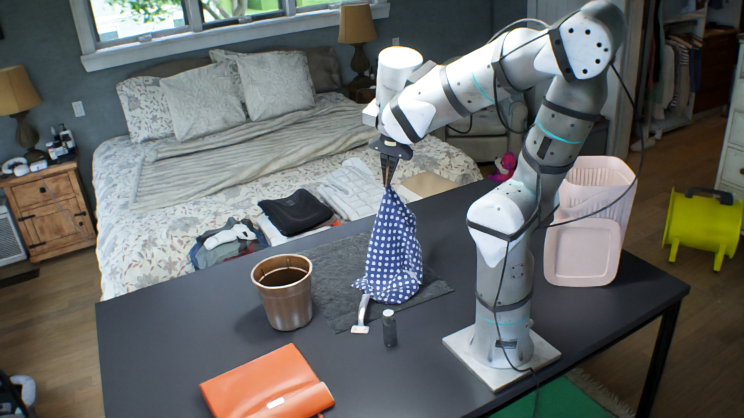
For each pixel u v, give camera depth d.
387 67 1.151
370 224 1.896
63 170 3.490
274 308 1.367
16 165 3.456
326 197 2.340
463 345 1.280
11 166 3.443
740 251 3.041
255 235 2.118
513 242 1.031
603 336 1.276
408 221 1.487
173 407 1.187
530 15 4.658
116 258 2.307
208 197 2.728
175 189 2.793
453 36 5.079
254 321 1.455
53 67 3.588
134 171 3.168
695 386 2.174
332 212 2.181
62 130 3.778
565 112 0.927
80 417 2.321
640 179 4.044
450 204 1.981
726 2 4.510
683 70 4.548
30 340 2.857
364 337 1.361
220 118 3.649
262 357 1.268
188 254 2.178
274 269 1.462
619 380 2.270
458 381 1.196
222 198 2.698
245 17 4.136
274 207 2.174
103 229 2.592
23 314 3.093
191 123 3.542
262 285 1.331
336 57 4.470
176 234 2.387
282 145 3.237
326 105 4.076
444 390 1.175
